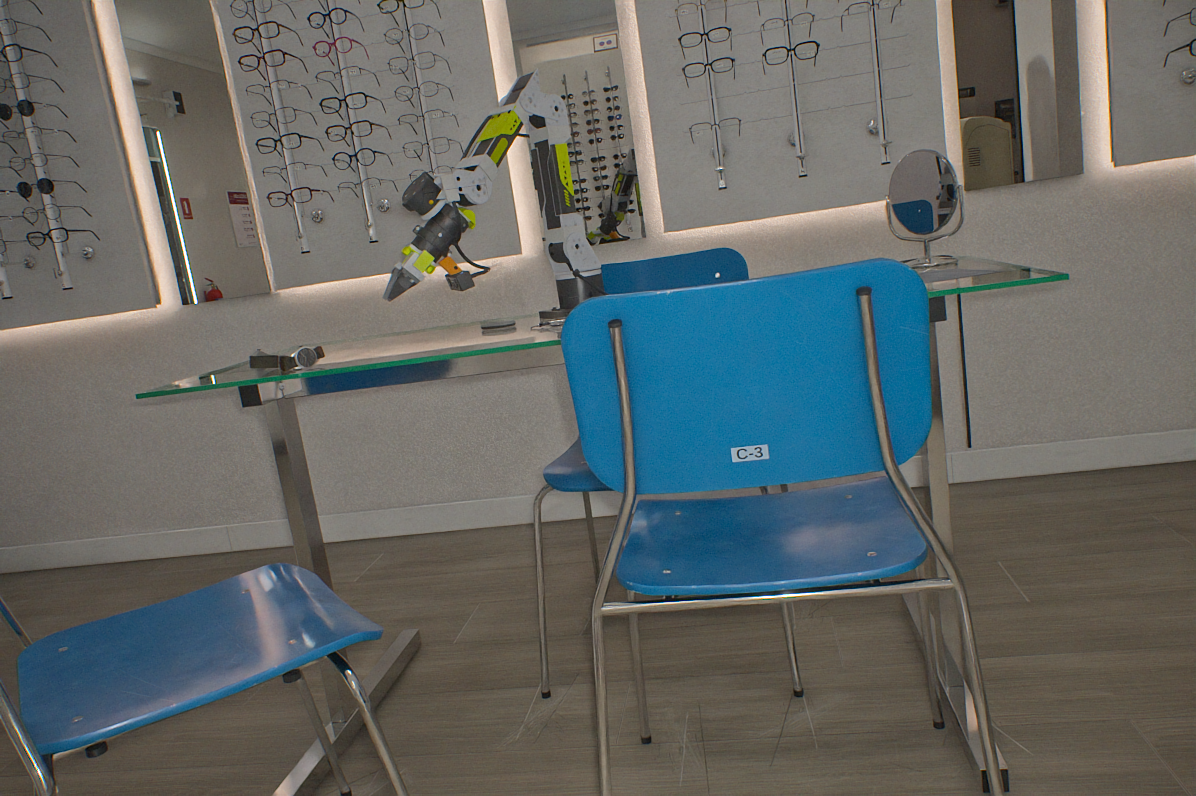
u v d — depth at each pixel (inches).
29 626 106.84
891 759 57.84
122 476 125.69
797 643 74.98
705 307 39.09
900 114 98.87
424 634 87.85
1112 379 104.49
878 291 38.47
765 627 78.70
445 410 116.95
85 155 113.36
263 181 110.71
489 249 108.36
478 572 102.66
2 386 125.60
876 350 39.15
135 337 121.22
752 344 39.65
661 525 54.19
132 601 110.33
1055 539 88.21
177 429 123.03
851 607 80.09
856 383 40.30
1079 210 101.45
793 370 40.08
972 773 55.31
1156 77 94.60
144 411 123.21
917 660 69.47
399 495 120.25
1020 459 107.19
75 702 41.99
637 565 47.93
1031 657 67.49
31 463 127.37
